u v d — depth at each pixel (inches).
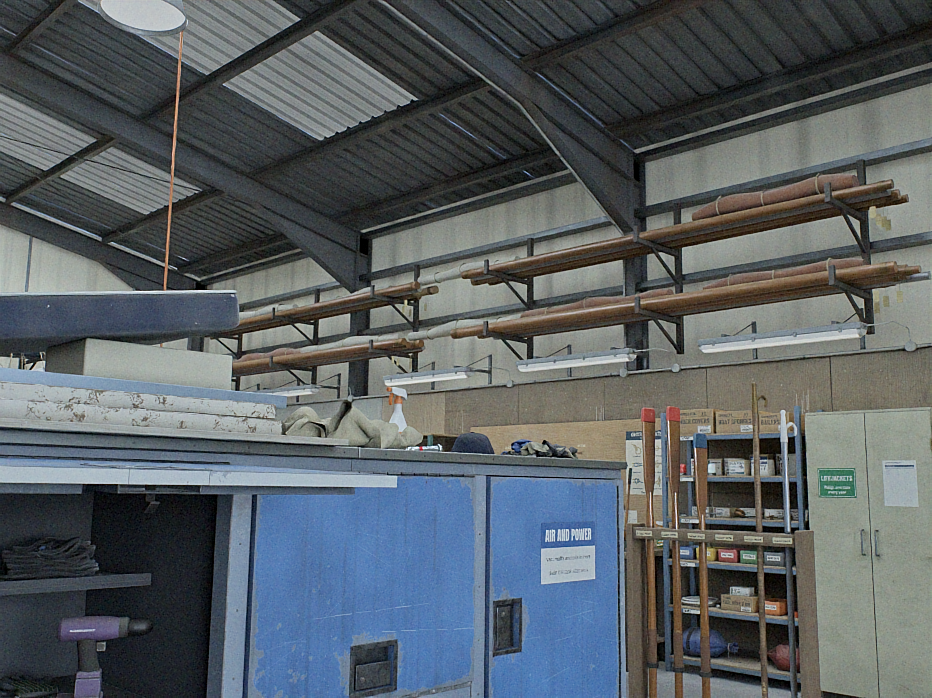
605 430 322.12
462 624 107.17
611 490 131.16
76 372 86.02
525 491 117.60
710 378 296.39
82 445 77.01
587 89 309.10
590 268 347.81
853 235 262.78
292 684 89.69
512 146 351.82
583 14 271.97
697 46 277.23
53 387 77.43
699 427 280.06
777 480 257.98
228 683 85.34
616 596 129.53
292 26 297.17
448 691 105.37
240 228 475.45
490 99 322.31
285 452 91.56
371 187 404.72
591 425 326.67
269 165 397.39
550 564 119.69
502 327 336.71
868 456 238.41
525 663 114.39
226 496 88.23
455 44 267.23
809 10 254.88
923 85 268.86
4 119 394.84
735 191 301.90
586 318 310.83
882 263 242.67
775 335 262.05
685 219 320.73
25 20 318.19
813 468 248.28
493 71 277.60
